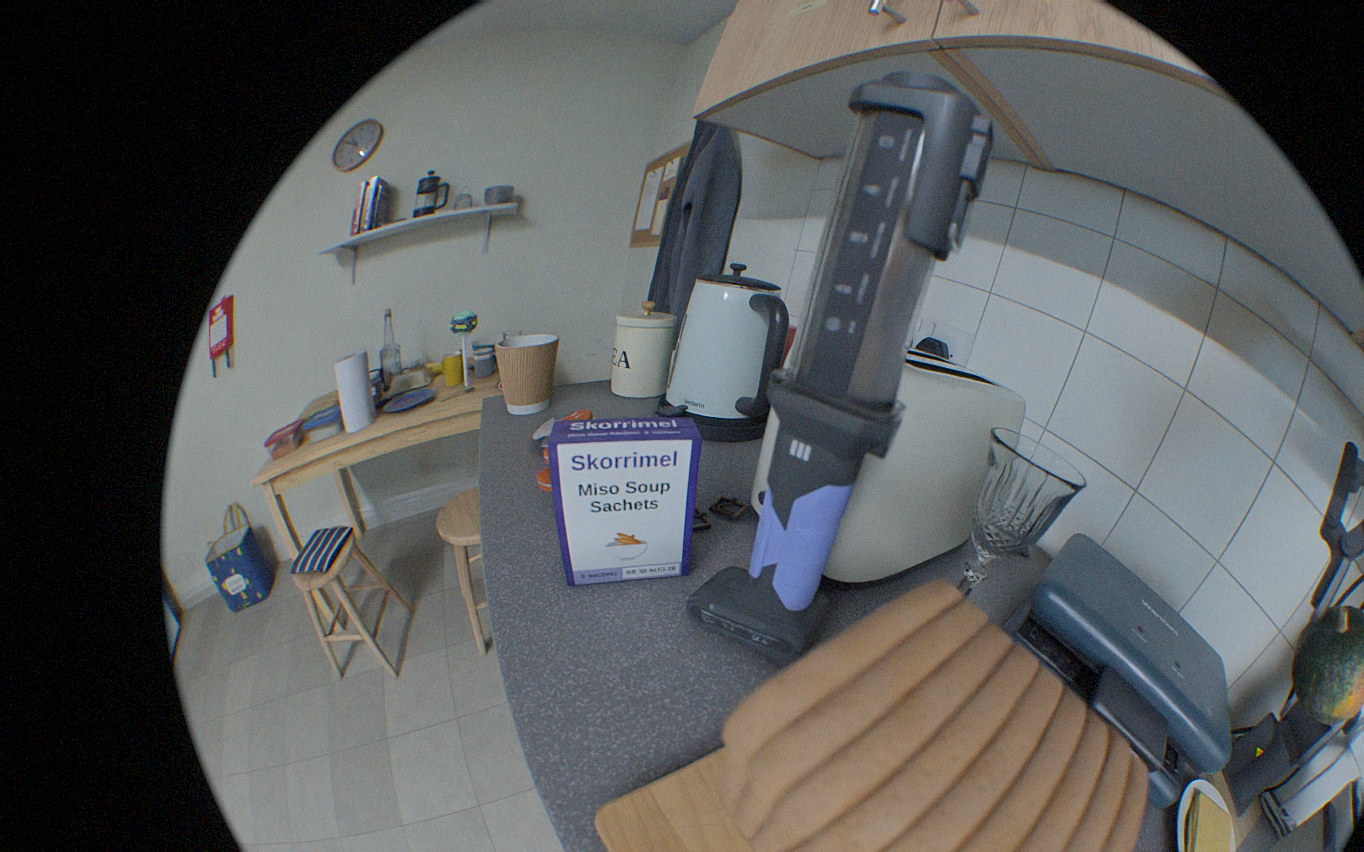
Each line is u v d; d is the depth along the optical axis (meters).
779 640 0.246
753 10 0.177
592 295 1.450
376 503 1.208
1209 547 0.296
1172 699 0.177
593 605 0.269
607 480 0.237
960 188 0.100
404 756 0.654
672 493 0.264
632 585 0.295
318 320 0.536
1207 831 0.136
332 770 0.450
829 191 0.575
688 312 0.459
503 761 0.806
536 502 0.343
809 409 0.167
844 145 0.450
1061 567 0.272
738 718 0.098
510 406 0.478
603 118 0.828
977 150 0.085
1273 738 0.150
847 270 0.135
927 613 0.125
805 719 0.094
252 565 0.510
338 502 1.025
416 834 0.503
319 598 0.687
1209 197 0.104
